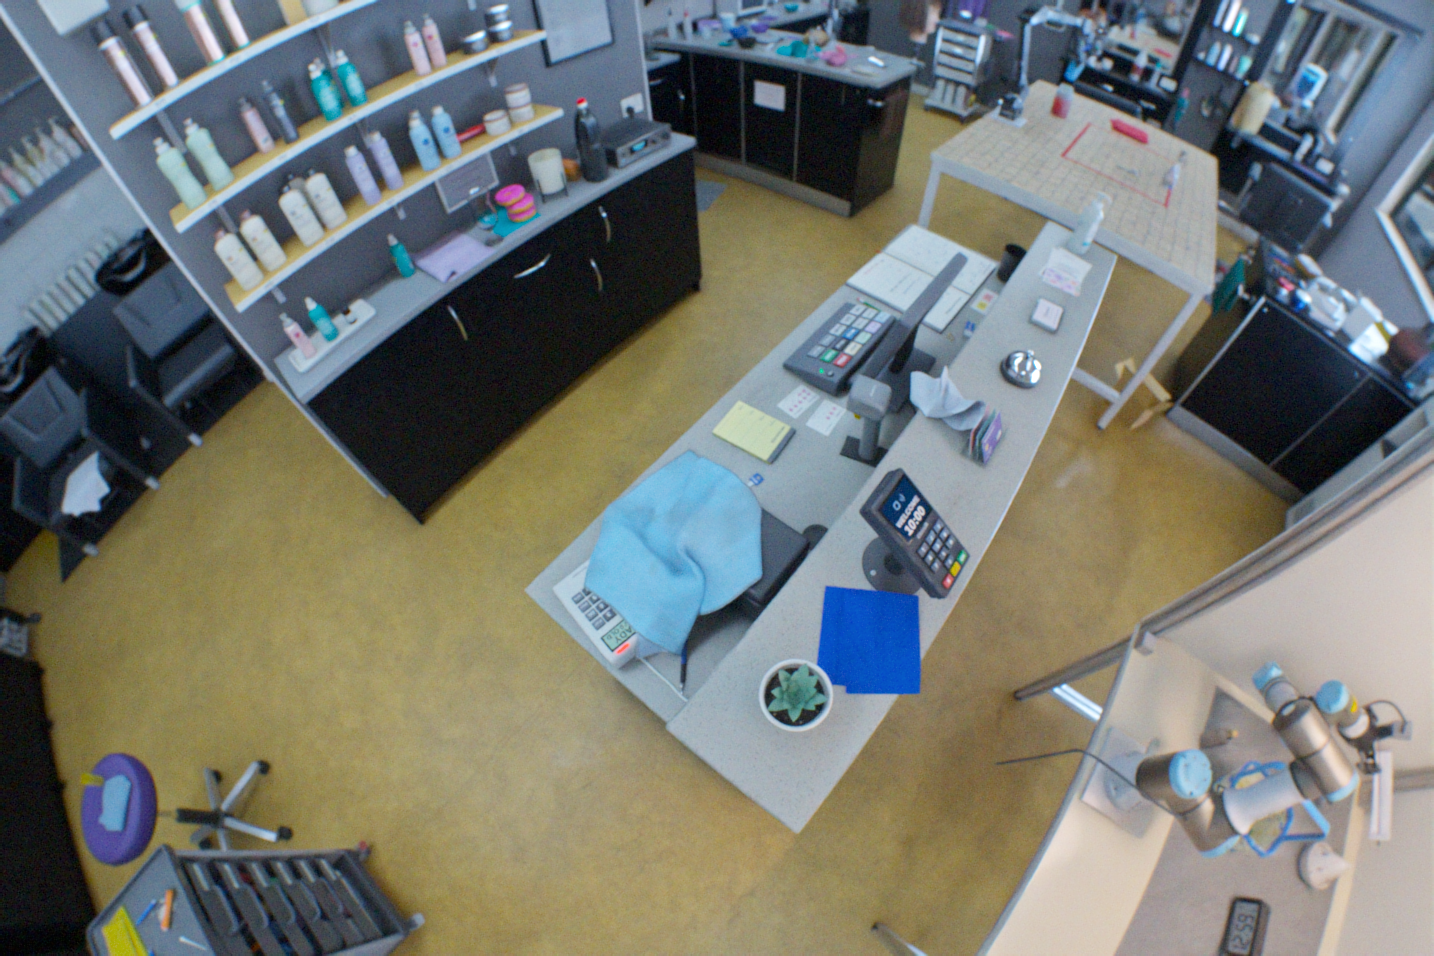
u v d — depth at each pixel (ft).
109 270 6.827
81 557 6.705
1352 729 1.827
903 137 12.520
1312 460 5.424
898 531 2.141
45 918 2.825
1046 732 4.958
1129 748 2.835
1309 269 4.947
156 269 7.174
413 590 6.301
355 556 6.595
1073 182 5.752
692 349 8.261
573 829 4.785
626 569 3.049
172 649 5.821
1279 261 5.178
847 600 2.445
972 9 11.394
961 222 10.104
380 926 3.831
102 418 6.591
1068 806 2.748
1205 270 4.757
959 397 3.039
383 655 5.837
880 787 4.862
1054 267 3.796
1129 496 6.436
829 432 3.794
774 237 9.860
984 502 2.694
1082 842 2.601
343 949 3.109
